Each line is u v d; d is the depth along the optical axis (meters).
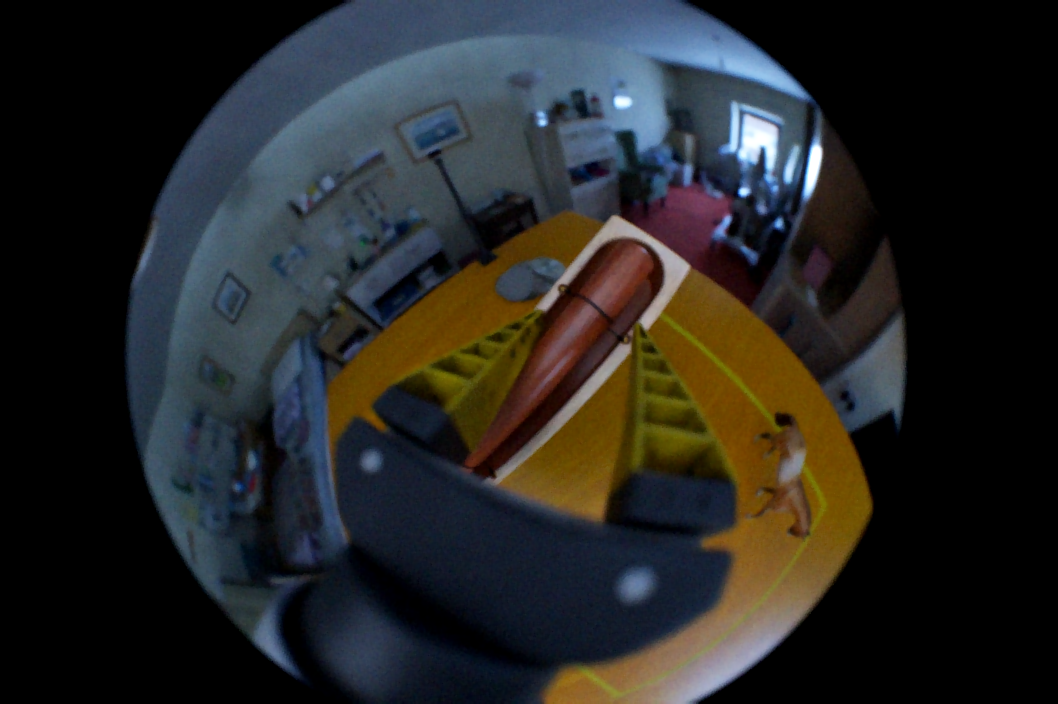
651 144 2.004
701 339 0.370
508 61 0.756
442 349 0.574
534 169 1.798
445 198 1.629
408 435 0.066
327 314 1.619
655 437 0.053
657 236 1.823
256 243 0.790
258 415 1.537
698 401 0.318
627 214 2.154
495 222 1.636
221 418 1.007
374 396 0.571
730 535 0.168
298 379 1.325
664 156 1.928
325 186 0.894
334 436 0.547
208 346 0.713
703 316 0.392
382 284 1.528
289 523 0.559
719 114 0.982
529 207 1.680
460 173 1.520
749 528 0.153
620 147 1.723
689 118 1.506
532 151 1.607
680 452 0.052
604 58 0.783
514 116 1.272
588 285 0.111
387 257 1.412
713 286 0.416
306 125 0.473
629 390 0.087
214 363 0.829
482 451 0.132
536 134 1.369
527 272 0.558
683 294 0.436
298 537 0.524
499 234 1.929
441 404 0.099
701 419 0.051
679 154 2.073
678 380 0.067
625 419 0.078
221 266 0.587
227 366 0.993
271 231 0.846
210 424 0.789
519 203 1.599
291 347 1.345
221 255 0.542
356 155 0.938
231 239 0.564
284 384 1.242
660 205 2.119
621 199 2.318
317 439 1.020
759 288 1.157
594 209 1.959
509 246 0.738
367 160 0.943
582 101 1.060
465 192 1.679
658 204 2.141
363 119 0.738
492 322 0.567
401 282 1.931
